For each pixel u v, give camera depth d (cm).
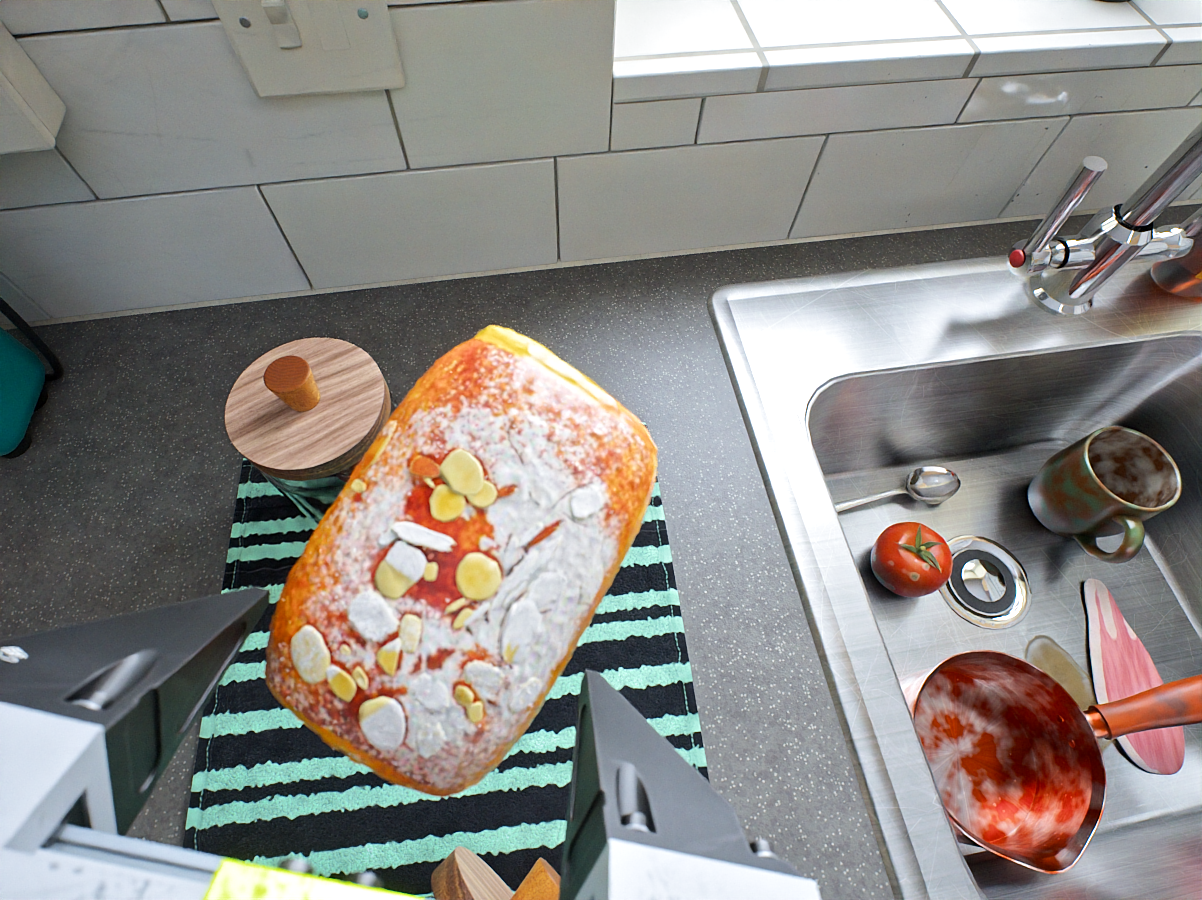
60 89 33.7
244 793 33.4
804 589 39.5
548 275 51.8
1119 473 58.8
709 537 41.4
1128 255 45.3
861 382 48.6
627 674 36.8
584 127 41.3
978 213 54.9
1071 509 55.6
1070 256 46.0
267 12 31.0
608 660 37.2
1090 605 56.2
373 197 43.3
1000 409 56.5
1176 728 51.3
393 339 48.3
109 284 46.0
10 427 40.2
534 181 44.4
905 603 56.3
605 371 47.4
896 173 49.2
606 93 39.4
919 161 48.5
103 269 44.7
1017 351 49.1
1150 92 46.1
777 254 53.6
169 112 35.9
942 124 46.1
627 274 52.1
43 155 36.8
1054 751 47.9
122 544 40.1
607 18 35.4
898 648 54.4
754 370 47.5
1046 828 45.0
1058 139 48.8
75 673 11.5
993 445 63.0
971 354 48.8
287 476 32.2
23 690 10.7
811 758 35.3
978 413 56.4
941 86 42.9
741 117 42.5
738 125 43.1
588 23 35.5
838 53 40.4
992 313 50.8
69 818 10.3
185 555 39.9
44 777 9.4
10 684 10.7
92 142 36.6
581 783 14.6
